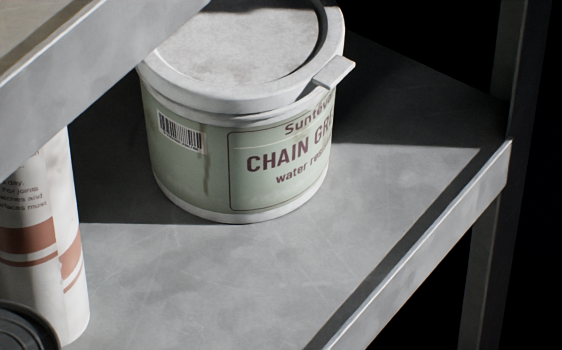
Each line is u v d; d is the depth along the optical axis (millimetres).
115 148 1056
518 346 1429
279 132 955
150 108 976
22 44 583
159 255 993
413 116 1075
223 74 942
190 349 943
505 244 1150
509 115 1042
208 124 946
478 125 1069
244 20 974
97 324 956
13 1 599
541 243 1329
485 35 1227
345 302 967
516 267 1367
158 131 982
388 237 1002
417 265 998
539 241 1329
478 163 1045
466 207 1029
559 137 1244
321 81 933
